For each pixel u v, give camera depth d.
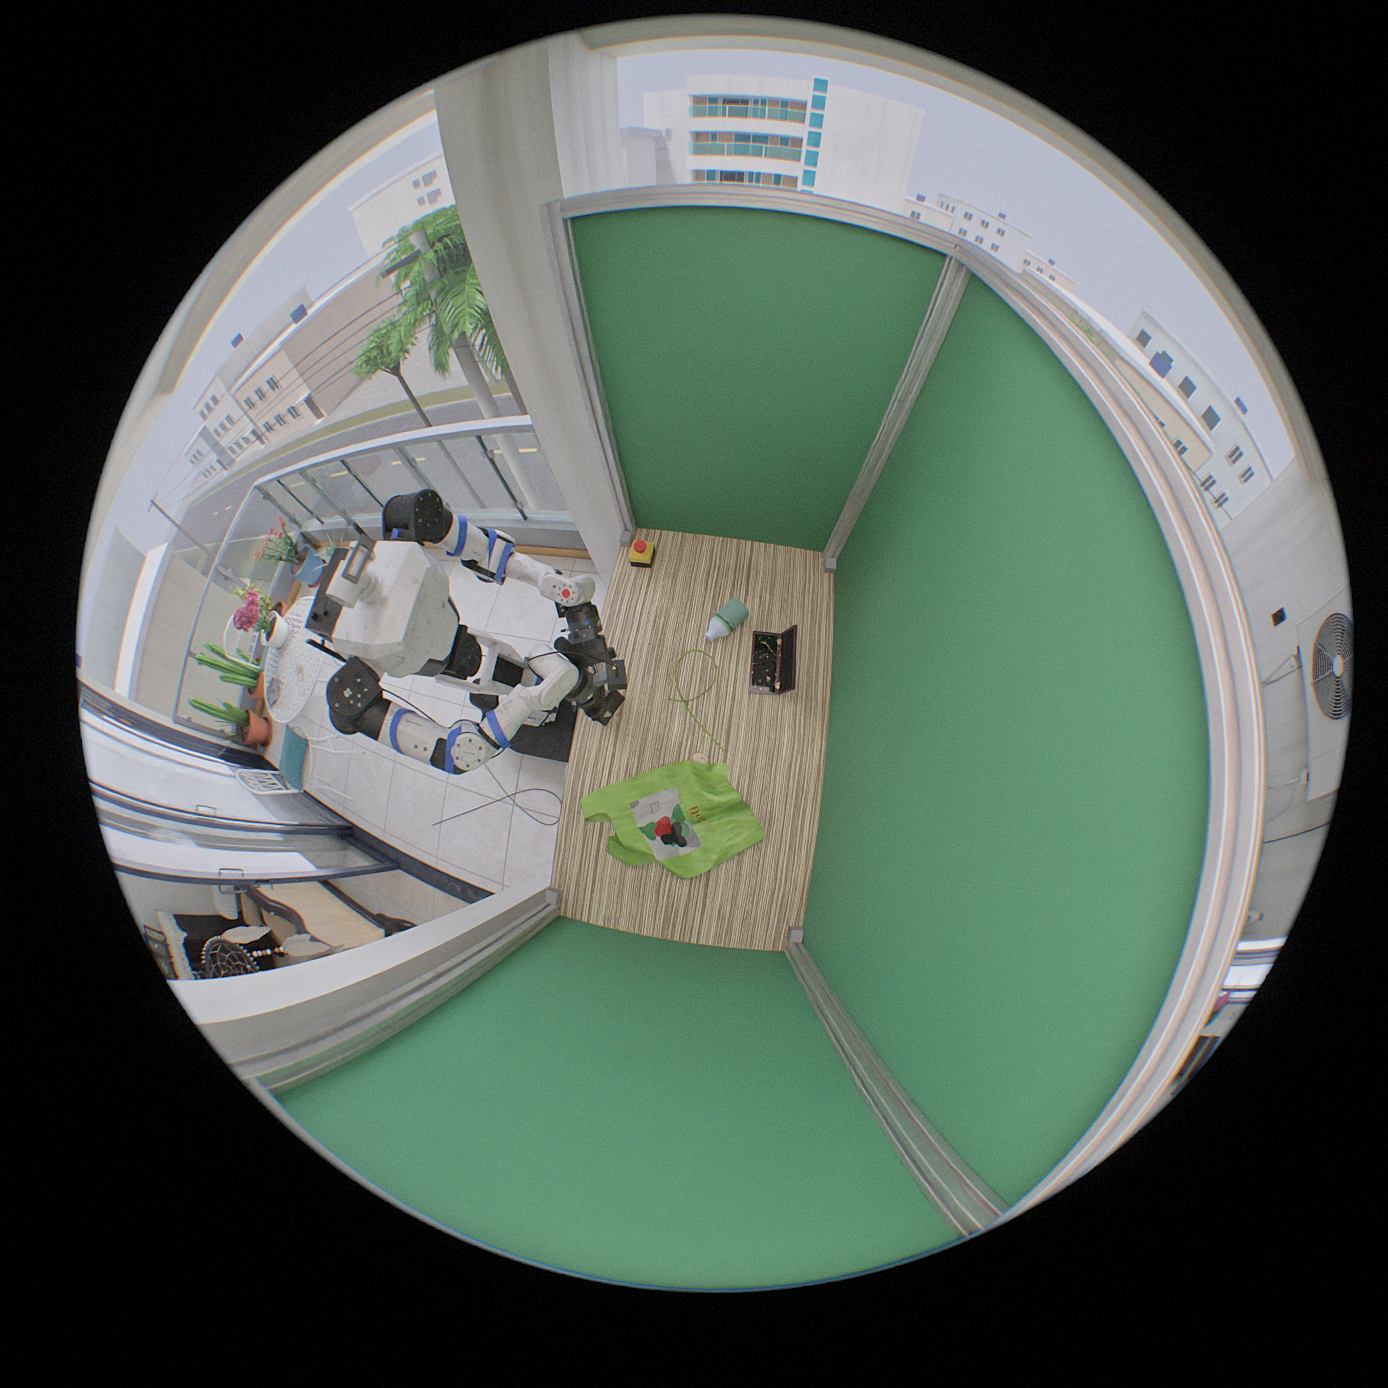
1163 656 0.157
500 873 1.573
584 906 0.925
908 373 0.580
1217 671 0.089
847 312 0.519
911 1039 0.304
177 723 0.762
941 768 0.480
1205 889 0.056
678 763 1.040
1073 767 0.243
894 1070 0.293
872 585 0.879
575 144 0.238
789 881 0.965
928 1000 0.319
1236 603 0.075
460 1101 0.161
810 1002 0.592
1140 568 0.182
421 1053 0.212
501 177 0.249
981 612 0.435
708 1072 0.355
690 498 1.131
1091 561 0.242
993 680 0.395
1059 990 0.152
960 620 0.487
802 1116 0.248
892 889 0.523
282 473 1.299
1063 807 0.243
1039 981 0.180
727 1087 0.319
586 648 0.916
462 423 1.261
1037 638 0.322
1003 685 0.374
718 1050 0.418
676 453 0.959
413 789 1.674
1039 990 0.173
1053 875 0.226
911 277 0.409
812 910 0.874
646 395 0.782
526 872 1.585
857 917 0.613
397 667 0.630
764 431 0.851
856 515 1.027
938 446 0.558
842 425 0.789
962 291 0.376
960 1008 0.259
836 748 0.986
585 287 0.510
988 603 0.420
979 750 0.400
